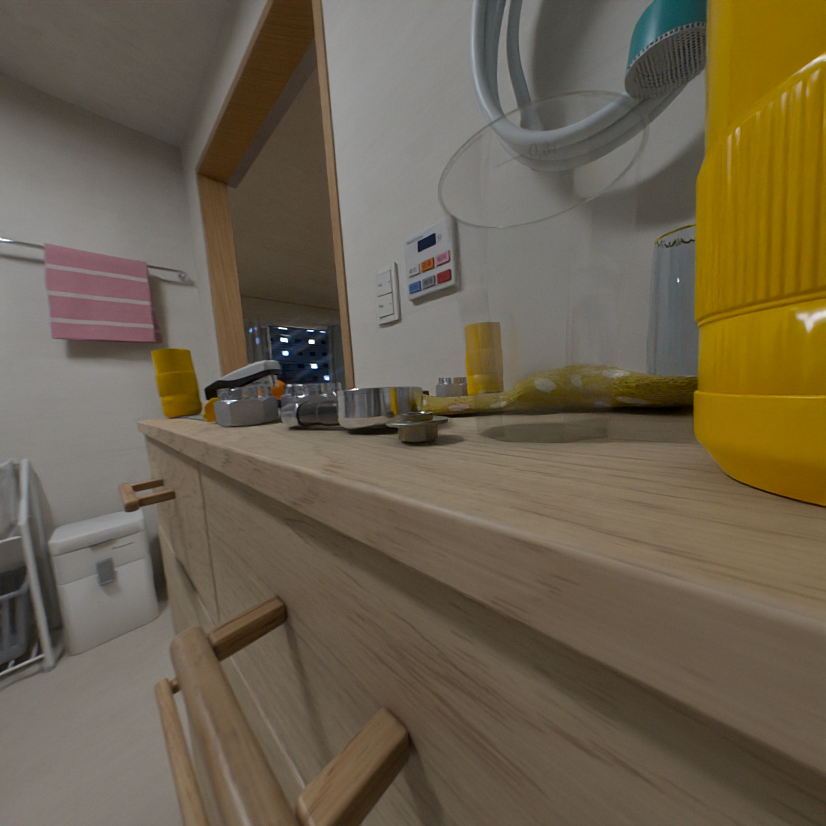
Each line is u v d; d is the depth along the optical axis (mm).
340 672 114
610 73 371
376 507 77
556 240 432
